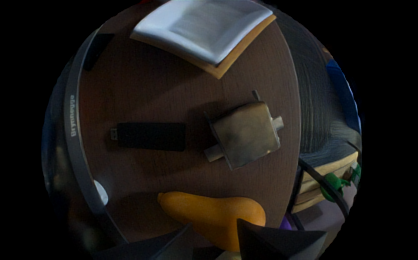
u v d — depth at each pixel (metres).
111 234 0.101
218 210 0.125
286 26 0.435
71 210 0.056
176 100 0.134
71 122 0.071
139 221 0.189
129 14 0.084
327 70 0.488
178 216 0.134
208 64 0.090
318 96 0.599
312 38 0.389
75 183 0.072
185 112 0.138
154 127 0.133
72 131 0.074
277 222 0.182
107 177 0.166
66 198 0.055
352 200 0.340
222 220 0.117
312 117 0.648
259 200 0.167
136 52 0.116
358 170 0.327
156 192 0.168
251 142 0.114
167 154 0.152
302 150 0.716
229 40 0.073
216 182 0.160
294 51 0.521
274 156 0.148
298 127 0.136
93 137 0.149
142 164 0.157
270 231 0.052
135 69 0.123
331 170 0.493
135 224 0.193
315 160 0.733
